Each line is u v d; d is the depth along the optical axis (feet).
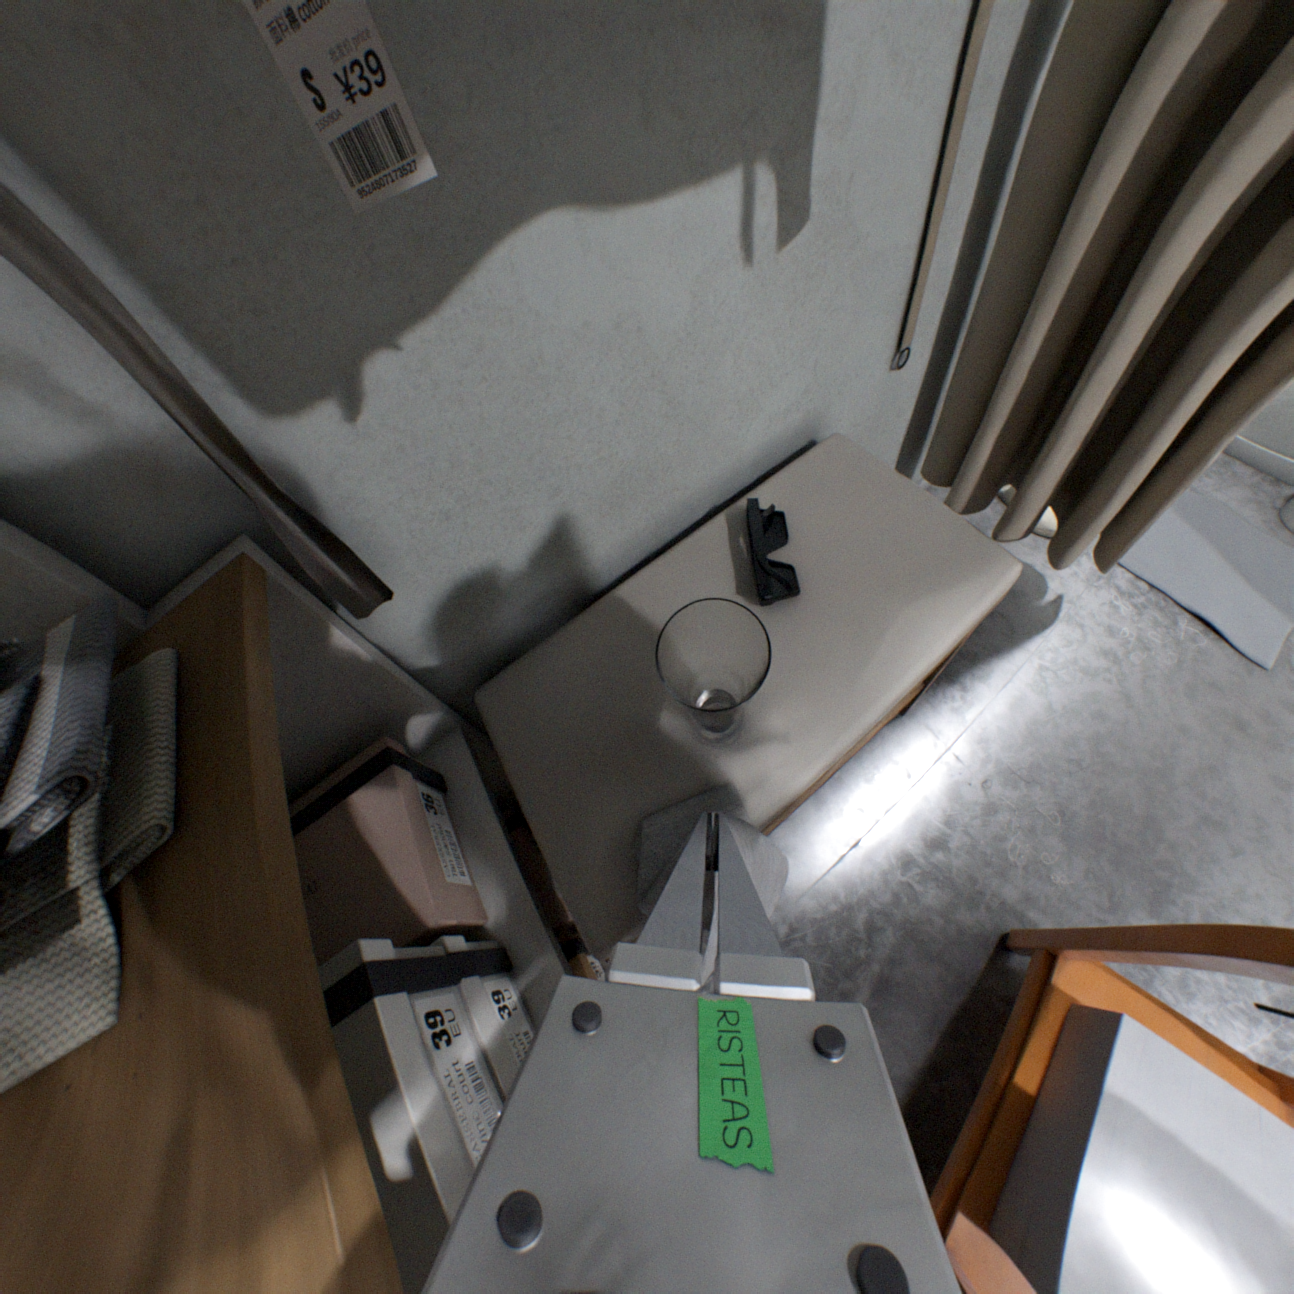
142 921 0.540
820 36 1.023
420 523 1.326
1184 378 1.557
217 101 0.576
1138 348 1.655
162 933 0.528
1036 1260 1.134
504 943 1.402
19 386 0.619
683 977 0.316
